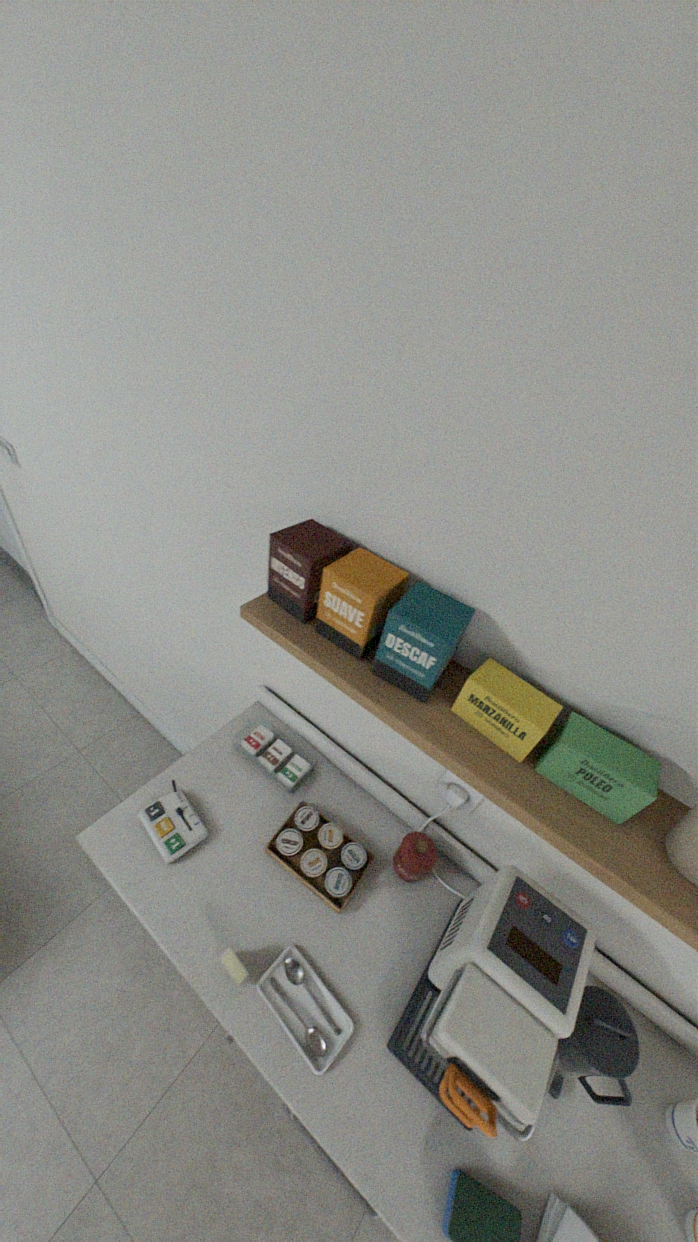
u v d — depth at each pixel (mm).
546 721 522
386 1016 704
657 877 471
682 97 296
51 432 1220
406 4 360
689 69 288
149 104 553
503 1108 509
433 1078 633
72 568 1689
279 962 730
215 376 715
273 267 557
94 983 1307
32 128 704
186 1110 1146
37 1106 1101
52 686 2068
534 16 319
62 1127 1083
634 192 333
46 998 1261
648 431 400
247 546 886
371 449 596
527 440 468
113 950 1375
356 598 581
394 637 567
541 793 527
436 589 640
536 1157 610
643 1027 750
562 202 362
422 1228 544
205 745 1016
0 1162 1021
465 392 485
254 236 552
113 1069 1179
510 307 421
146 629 1488
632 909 696
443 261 437
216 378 715
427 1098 639
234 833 880
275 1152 1118
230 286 612
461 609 576
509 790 522
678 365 366
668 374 372
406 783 934
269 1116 1165
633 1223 574
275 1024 673
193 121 528
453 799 802
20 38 630
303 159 472
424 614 553
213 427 778
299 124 457
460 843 888
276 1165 1101
